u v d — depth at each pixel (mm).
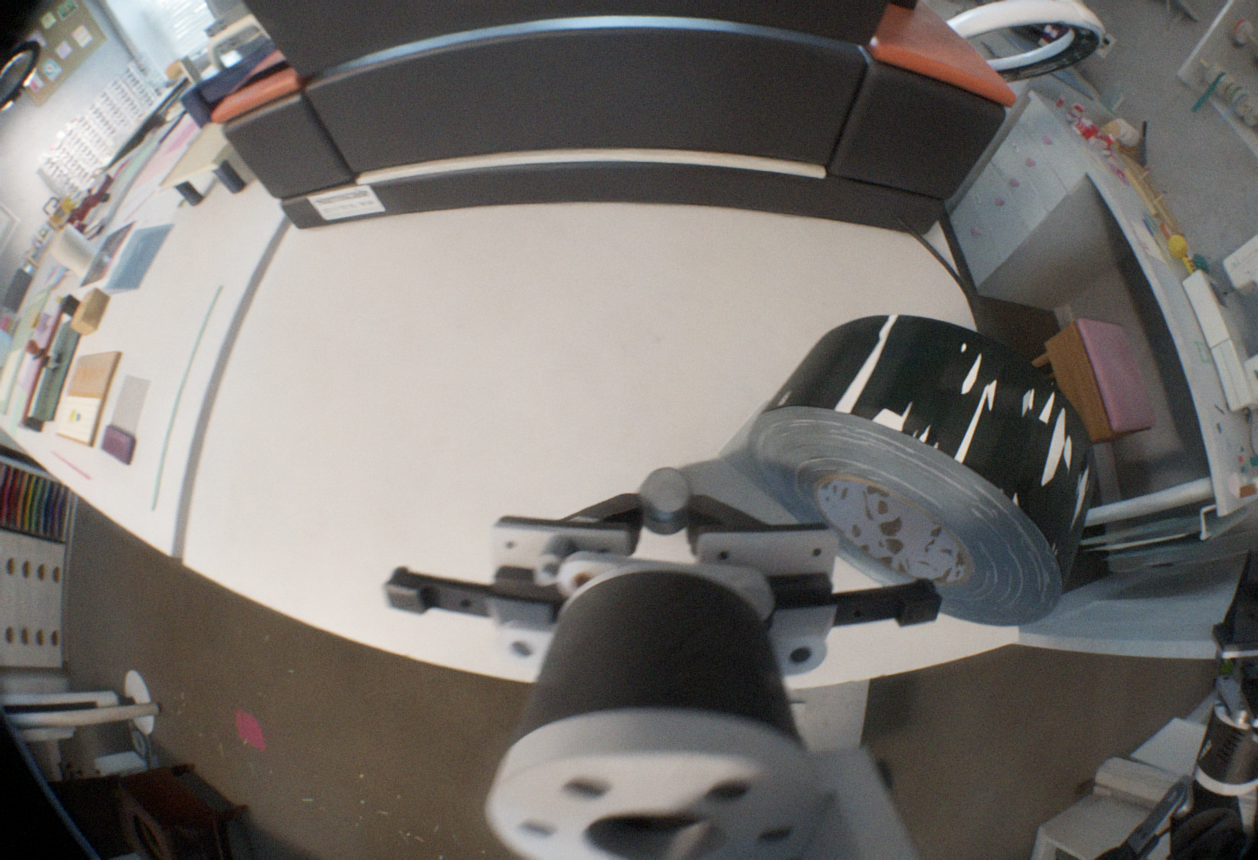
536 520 125
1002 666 911
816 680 186
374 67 165
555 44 172
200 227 306
